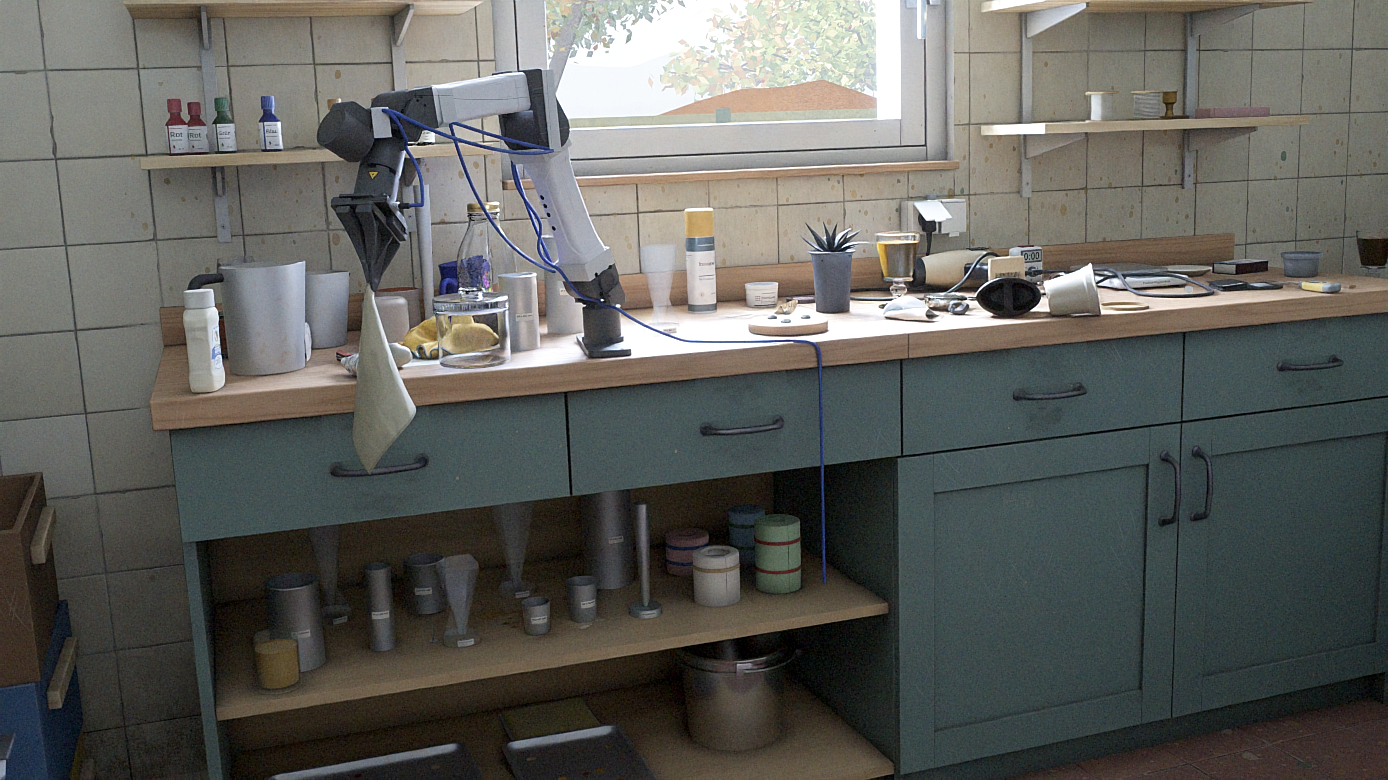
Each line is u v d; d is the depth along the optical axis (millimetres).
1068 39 3000
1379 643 2799
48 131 2360
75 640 2324
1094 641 2560
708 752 2543
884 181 2908
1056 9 2831
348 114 1801
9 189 2355
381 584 2261
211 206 2470
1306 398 2625
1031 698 2533
